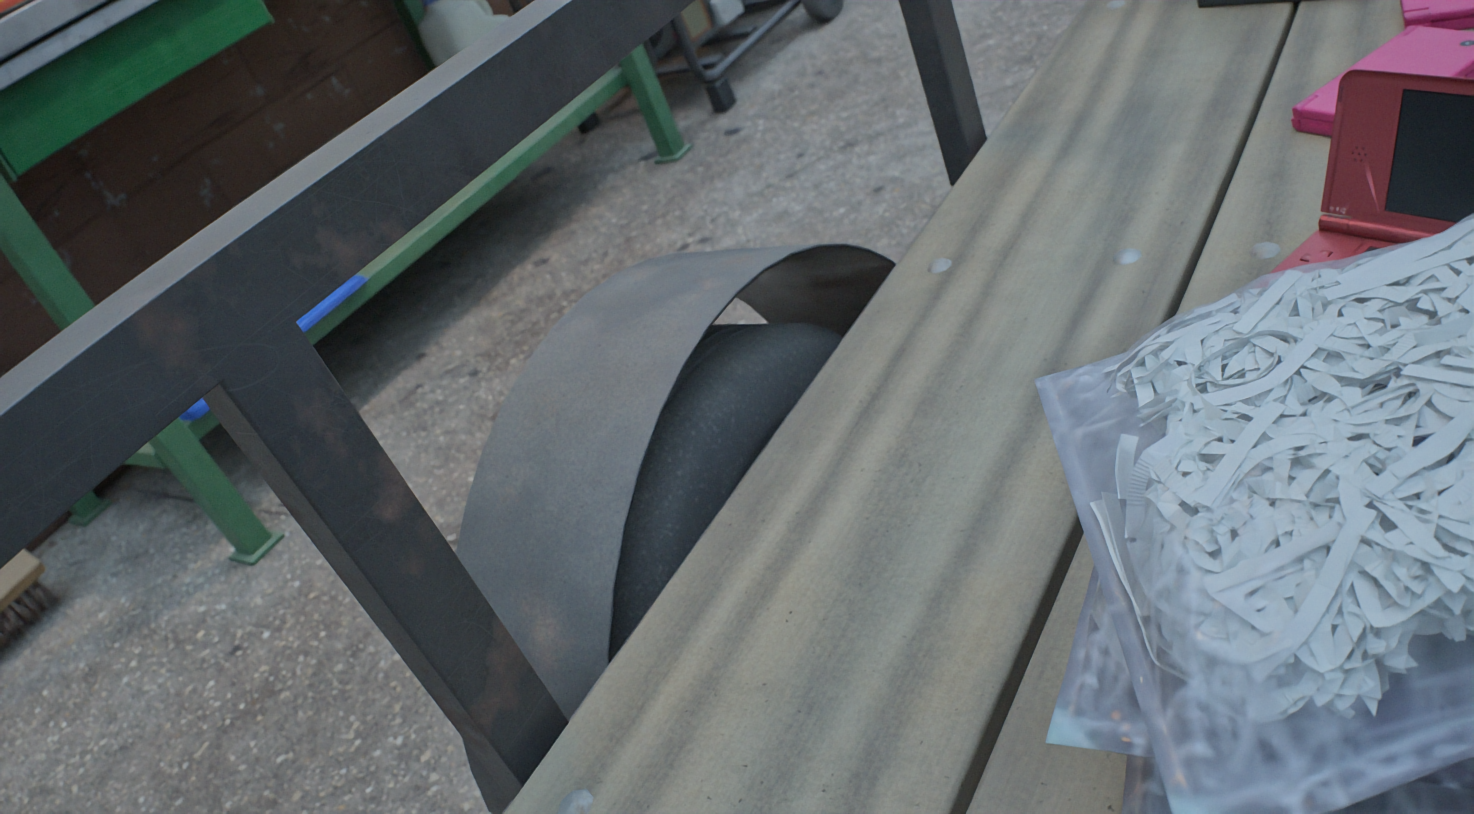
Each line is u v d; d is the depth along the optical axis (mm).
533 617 669
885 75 2311
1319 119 732
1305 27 878
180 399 405
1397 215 598
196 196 2182
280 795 1206
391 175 474
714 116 2503
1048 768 440
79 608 1722
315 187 446
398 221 478
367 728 1244
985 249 780
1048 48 2107
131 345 390
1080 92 930
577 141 2728
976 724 469
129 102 1464
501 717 535
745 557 608
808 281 929
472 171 508
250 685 1391
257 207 445
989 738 471
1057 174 830
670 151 2365
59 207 1975
